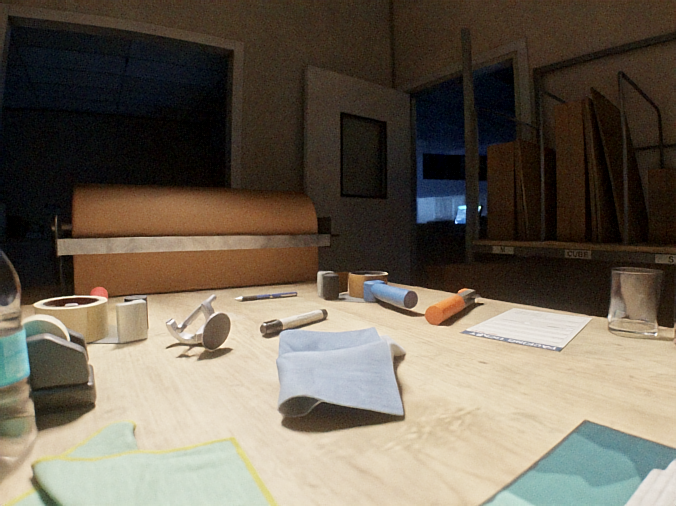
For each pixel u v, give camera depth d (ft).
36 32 10.112
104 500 0.542
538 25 5.986
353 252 7.865
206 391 1.107
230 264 3.038
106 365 1.268
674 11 4.173
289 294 2.681
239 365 1.339
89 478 0.600
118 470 0.643
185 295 2.706
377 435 0.870
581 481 0.633
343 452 0.802
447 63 7.767
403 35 8.831
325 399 0.932
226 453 0.777
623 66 4.891
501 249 4.593
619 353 1.340
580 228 4.095
